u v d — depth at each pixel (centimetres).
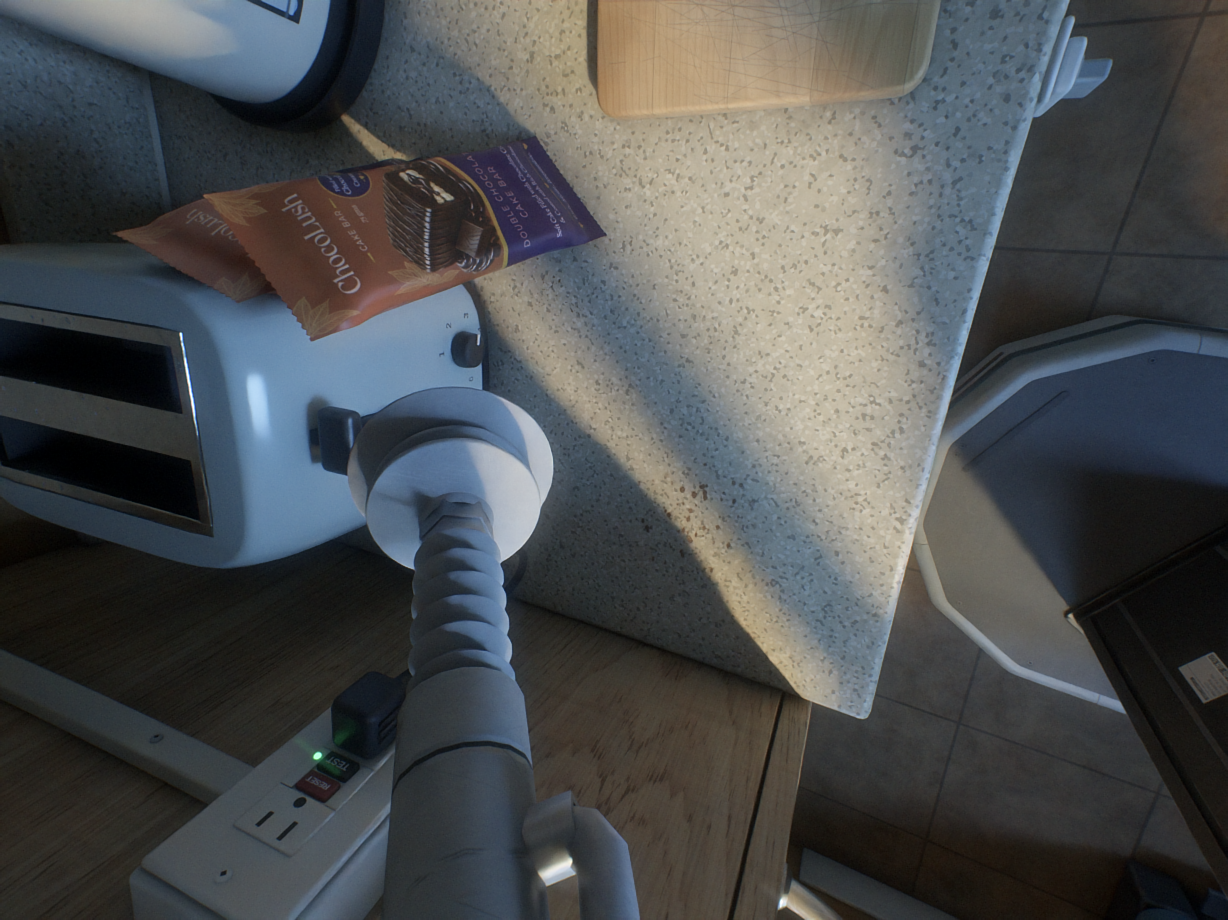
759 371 38.3
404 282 30.1
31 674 39.0
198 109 50.7
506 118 40.6
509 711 8.7
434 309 39.7
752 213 36.1
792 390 37.8
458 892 6.6
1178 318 101.6
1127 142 98.7
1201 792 63.3
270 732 37.3
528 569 49.7
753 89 33.1
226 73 39.6
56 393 34.5
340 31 41.3
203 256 29.8
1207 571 83.2
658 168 37.6
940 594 102.0
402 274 30.1
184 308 29.1
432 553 11.5
